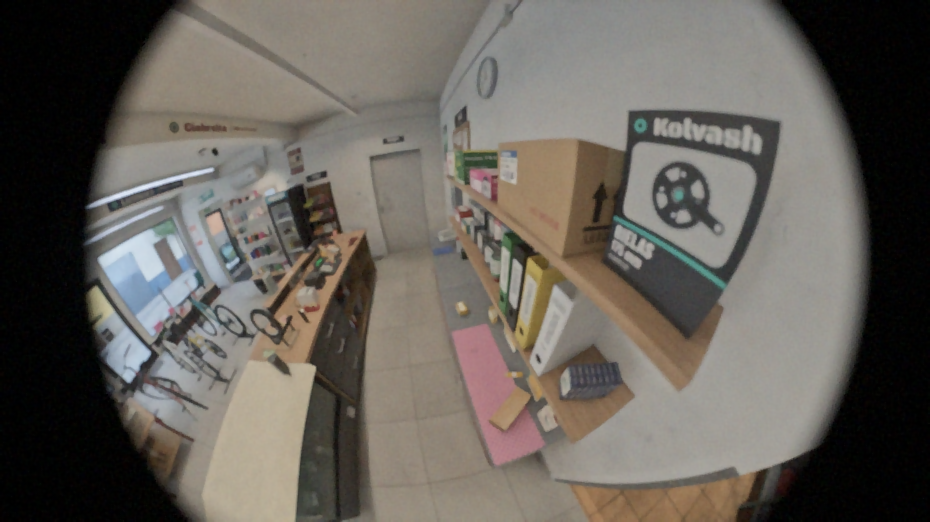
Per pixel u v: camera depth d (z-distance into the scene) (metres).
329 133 2.295
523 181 0.408
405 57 1.112
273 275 2.674
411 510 0.515
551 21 0.309
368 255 2.824
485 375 0.881
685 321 0.136
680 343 0.130
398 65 1.238
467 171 0.942
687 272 0.138
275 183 2.220
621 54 0.205
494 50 0.689
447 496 0.655
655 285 0.187
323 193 2.495
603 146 0.232
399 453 0.932
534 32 0.398
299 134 2.053
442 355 1.886
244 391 0.427
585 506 0.455
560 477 0.631
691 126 0.095
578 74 0.346
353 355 1.489
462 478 0.797
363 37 0.662
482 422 0.654
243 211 2.062
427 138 2.953
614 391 0.357
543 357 0.412
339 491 0.397
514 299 0.546
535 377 0.452
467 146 1.504
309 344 0.904
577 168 0.242
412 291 2.839
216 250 2.005
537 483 0.718
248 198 1.951
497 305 0.709
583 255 0.320
